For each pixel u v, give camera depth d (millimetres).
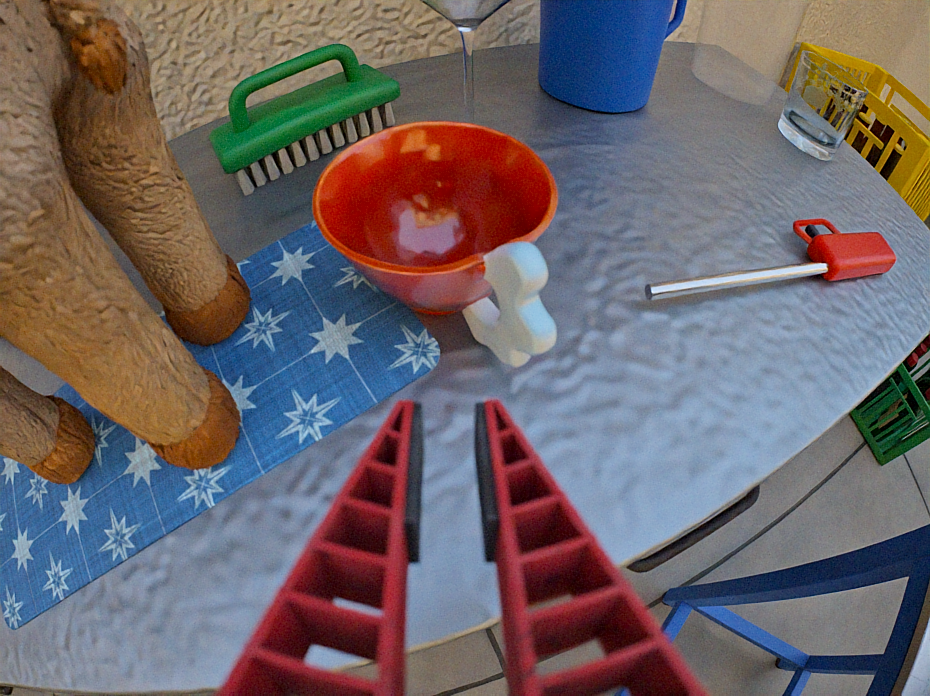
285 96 303
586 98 342
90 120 98
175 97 342
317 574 59
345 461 200
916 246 283
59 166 77
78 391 124
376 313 240
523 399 215
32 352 92
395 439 83
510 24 421
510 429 85
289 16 330
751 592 526
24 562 154
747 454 195
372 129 338
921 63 595
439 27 401
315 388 218
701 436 202
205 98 361
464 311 220
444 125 220
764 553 906
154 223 154
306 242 271
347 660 153
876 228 290
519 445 82
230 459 198
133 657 141
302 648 53
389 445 84
